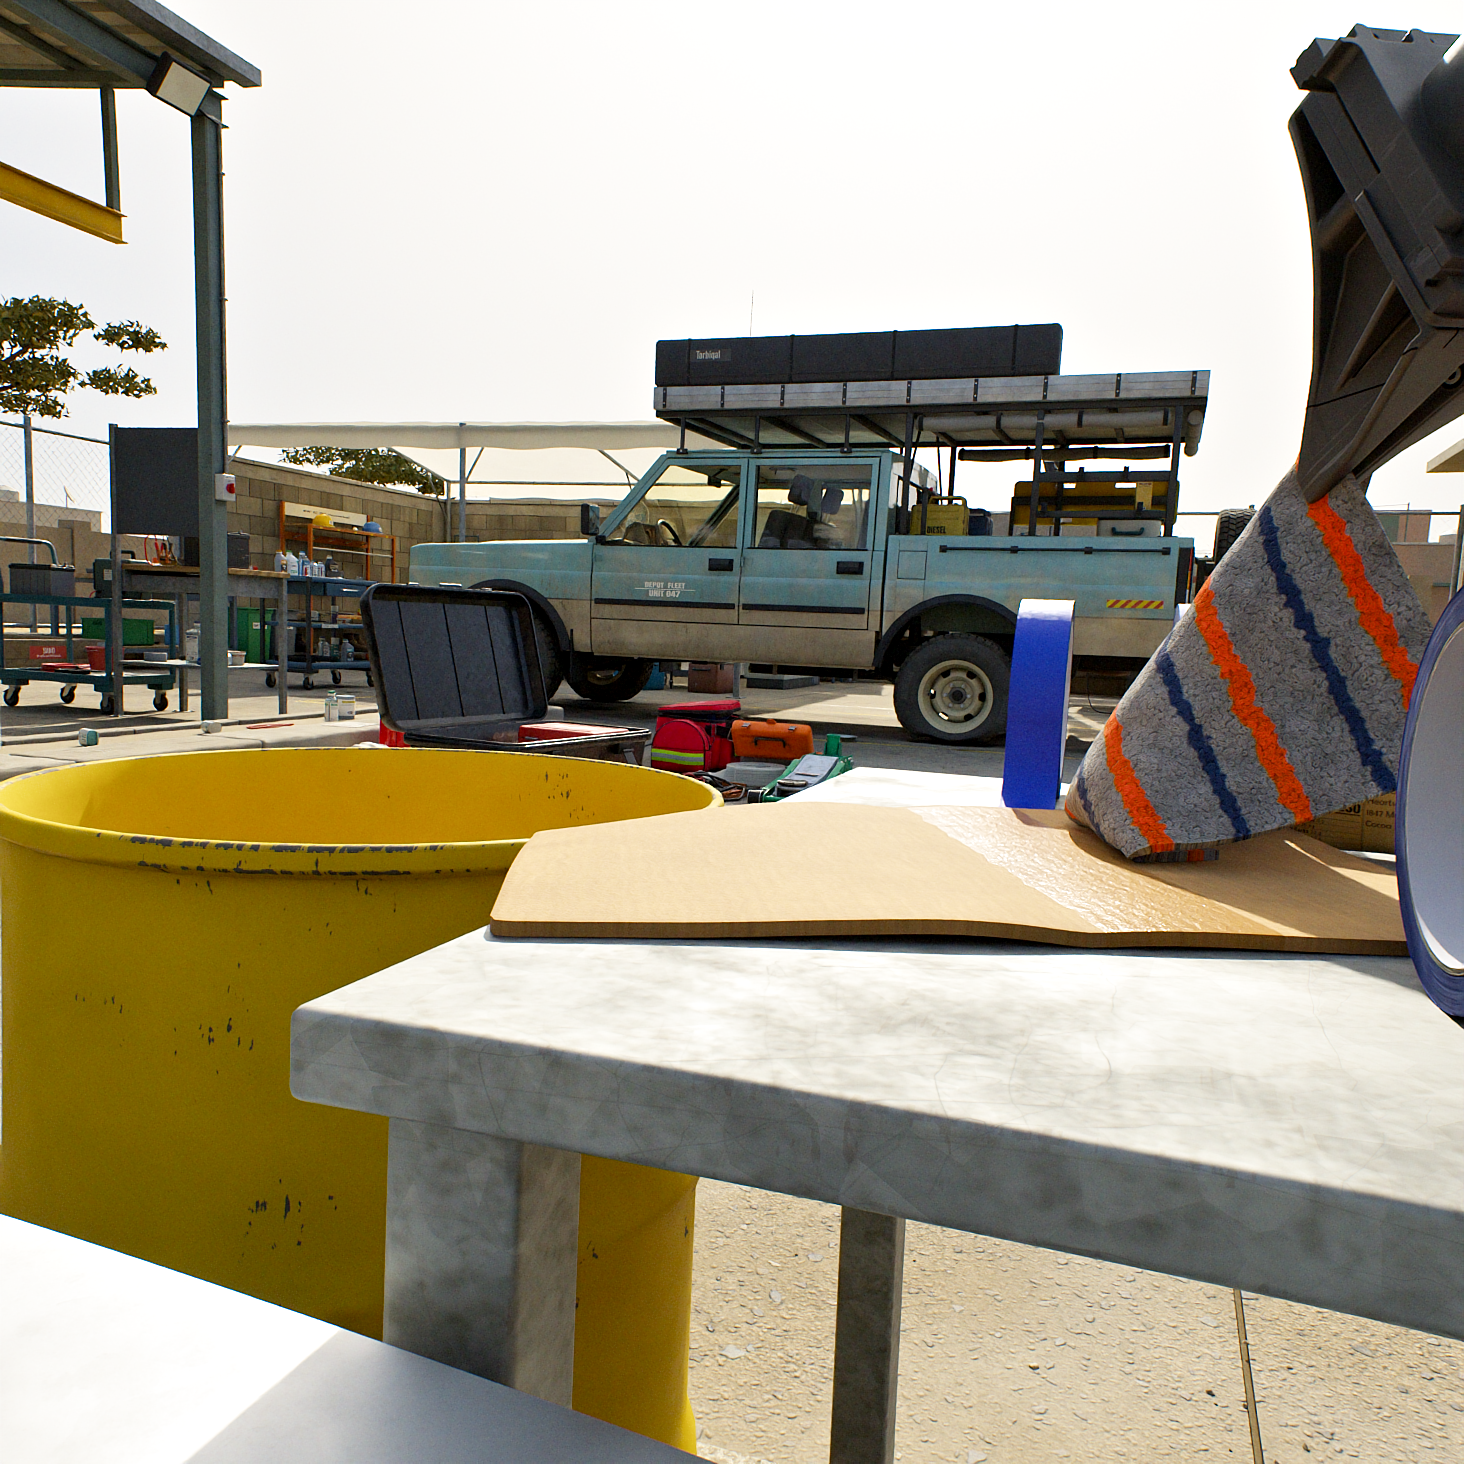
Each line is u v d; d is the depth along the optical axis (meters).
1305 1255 0.193
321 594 9.964
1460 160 0.356
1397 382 0.379
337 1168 0.546
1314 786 0.414
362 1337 0.255
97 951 0.550
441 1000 0.260
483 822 0.897
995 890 0.365
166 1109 0.545
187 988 0.537
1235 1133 0.209
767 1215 1.480
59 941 0.562
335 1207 0.548
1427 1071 0.245
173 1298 0.268
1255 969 0.314
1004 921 0.323
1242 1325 1.320
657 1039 0.241
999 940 0.330
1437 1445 1.142
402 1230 0.265
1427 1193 0.191
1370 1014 0.280
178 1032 0.540
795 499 8.099
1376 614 0.417
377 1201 0.551
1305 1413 1.166
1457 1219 0.186
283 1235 0.547
